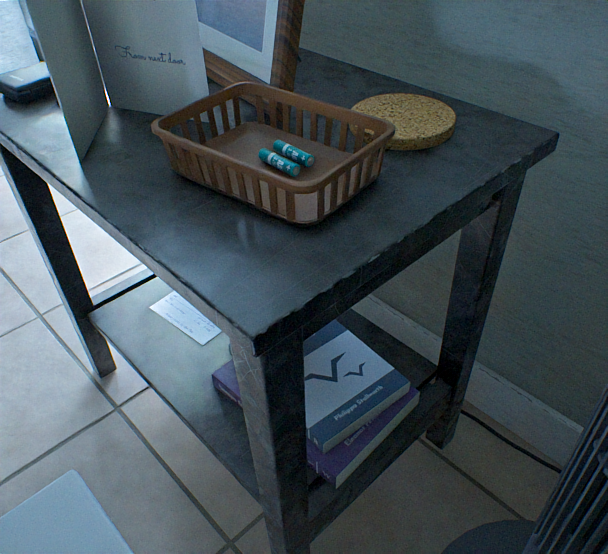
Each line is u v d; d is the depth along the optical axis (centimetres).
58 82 45.3
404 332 92.7
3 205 137.7
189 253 38.8
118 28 51.9
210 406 71.6
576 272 64.5
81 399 91.7
